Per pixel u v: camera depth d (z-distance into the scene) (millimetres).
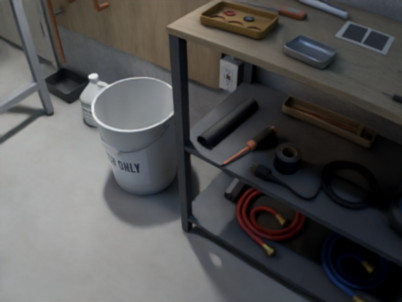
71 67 2029
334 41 710
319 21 778
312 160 940
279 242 1148
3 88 2036
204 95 1440
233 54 698
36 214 1377
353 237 766
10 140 1700
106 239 1292
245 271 1182
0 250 1253
